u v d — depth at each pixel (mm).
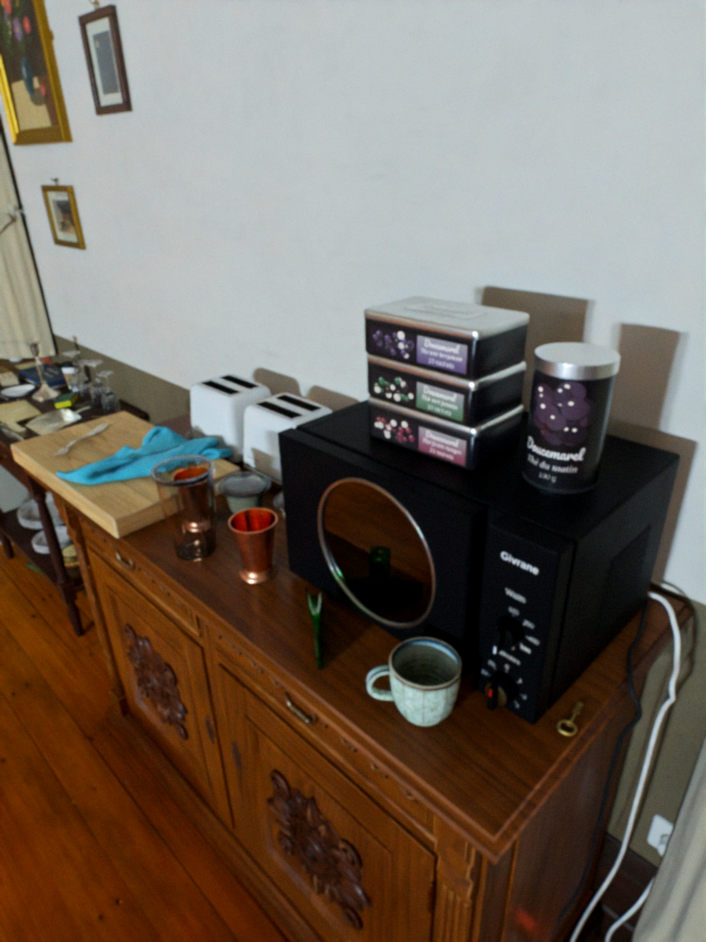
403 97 1075
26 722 2014
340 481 879
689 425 919
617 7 807
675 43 776
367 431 950
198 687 1324
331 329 1407
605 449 876
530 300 1034
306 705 849
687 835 1048
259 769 1238
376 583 925
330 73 1169
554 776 735
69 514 1531
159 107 1588
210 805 1585
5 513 2786
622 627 918
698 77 771
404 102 1077
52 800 1765
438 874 878
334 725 812
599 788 1099
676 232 846
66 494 1329
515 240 1017
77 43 1763
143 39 1540
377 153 1154
